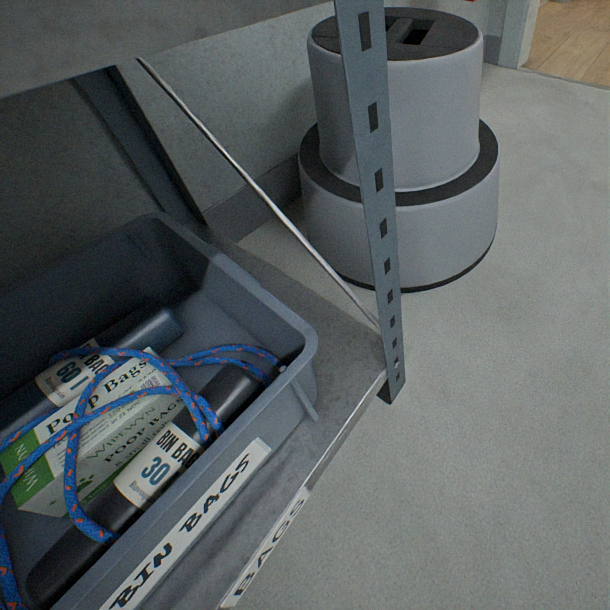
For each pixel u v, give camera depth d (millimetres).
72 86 440
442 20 577
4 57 87
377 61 203
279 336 387
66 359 380
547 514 432
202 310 489
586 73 1432
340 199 555
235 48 594
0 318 364
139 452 360
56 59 95
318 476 381
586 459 474
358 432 493
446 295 658
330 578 390
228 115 627
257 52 630
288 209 821
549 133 1086
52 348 409
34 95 415
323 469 386
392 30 533
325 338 468
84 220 502
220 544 322
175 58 524
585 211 831
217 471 289
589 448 483
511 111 1186
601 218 815
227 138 642
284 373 308
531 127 1111
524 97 1265
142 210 564
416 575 393
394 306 377
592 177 928
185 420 339
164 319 425
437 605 377
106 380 359
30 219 452
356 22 178
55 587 260
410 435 491
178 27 116
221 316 483
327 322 484
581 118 1159
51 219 471
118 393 350
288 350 394
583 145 1040
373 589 384
